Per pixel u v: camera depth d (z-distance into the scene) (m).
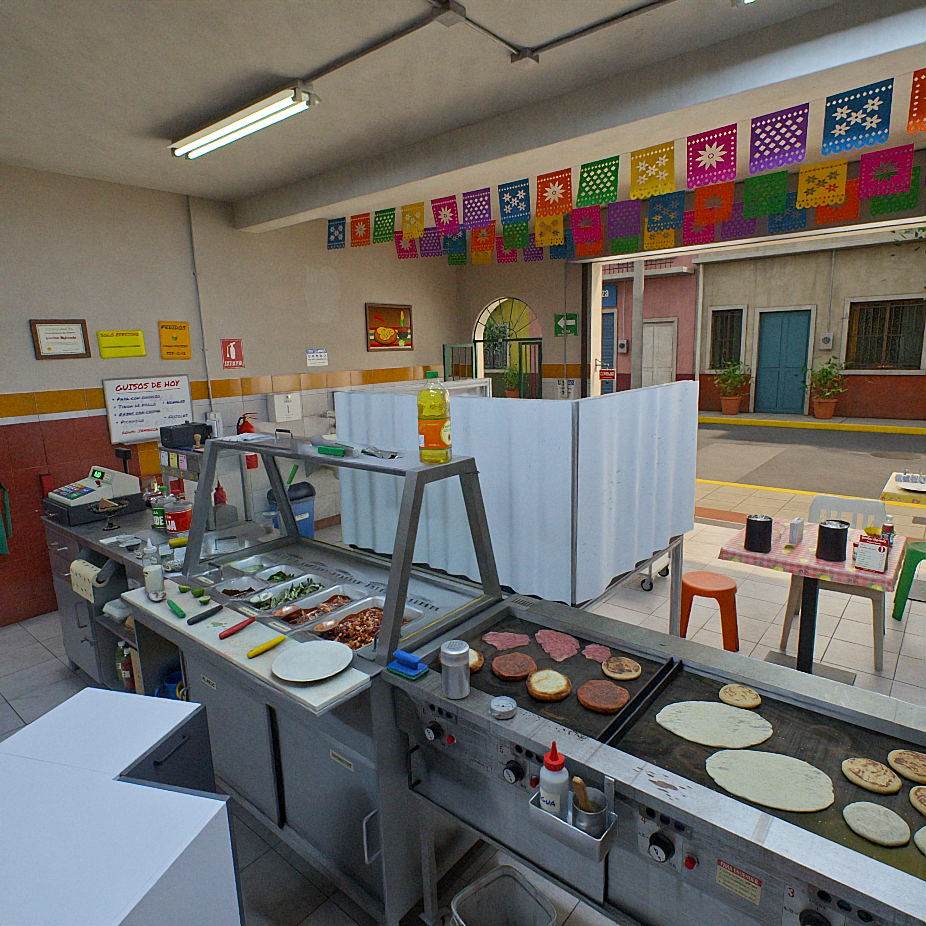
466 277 7.175
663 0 2.212
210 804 1.299
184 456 2.959
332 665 1.642
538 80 2.875
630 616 3.933
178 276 4.752
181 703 1.679
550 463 2.038
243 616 1.978
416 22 2.326
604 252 5.707
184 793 1.336
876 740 1.317
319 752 1.900
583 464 2.016
